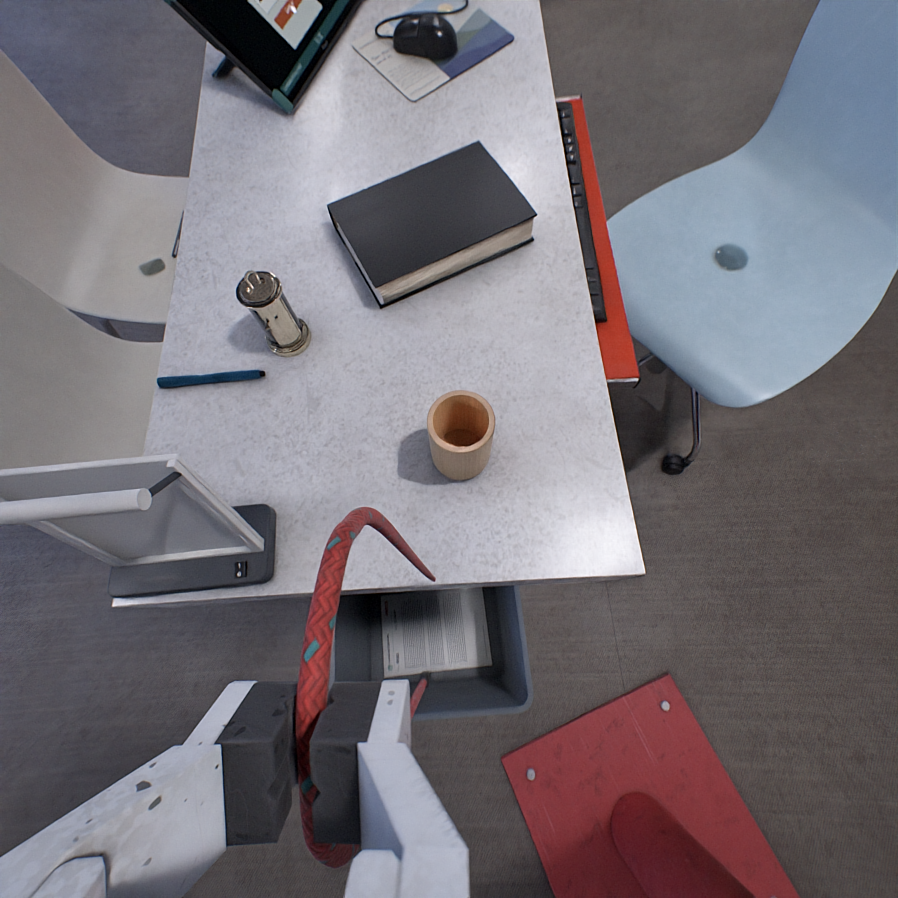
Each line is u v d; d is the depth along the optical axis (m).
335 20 0.809
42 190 0.998
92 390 0.879
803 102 0.866
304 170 0.721
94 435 0.863
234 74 0.798
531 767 1.064
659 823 0.900
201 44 2.012
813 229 0.914
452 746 1.093
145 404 0.923
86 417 0.860
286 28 0.761
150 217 1.100
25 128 0.969
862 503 1.250
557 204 0.677
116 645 1.203
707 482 1.284
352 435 0.565
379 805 0.066
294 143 0.741
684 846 0.819
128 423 0.903
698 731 1.076
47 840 0.061
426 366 0.594
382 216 0.626
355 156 0.727
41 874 0.057
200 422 0.579
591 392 0.571
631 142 1.732
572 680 1.130
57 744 1.136
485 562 0.506
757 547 1.220
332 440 0.563
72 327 0.857
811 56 0.825
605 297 0.694
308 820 0.086
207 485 0.395
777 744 1.075
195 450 0.566
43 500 0.310
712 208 0.953
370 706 0.082
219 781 0.076
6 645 1.217
